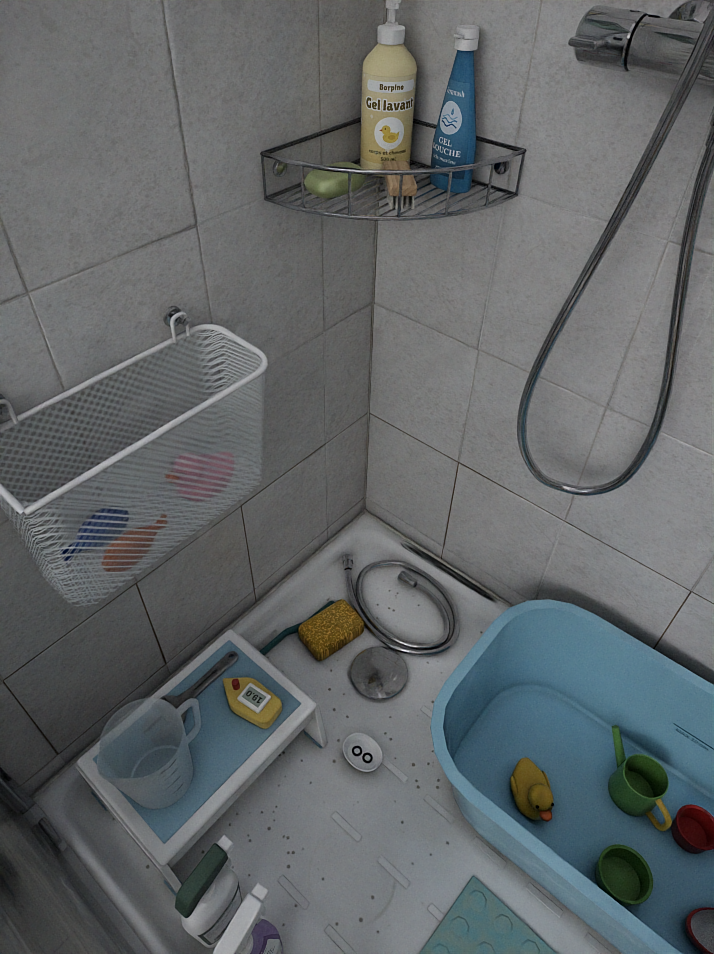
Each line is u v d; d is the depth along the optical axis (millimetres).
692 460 904
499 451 1144
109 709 1134
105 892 978
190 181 754
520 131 820
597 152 772
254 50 734
